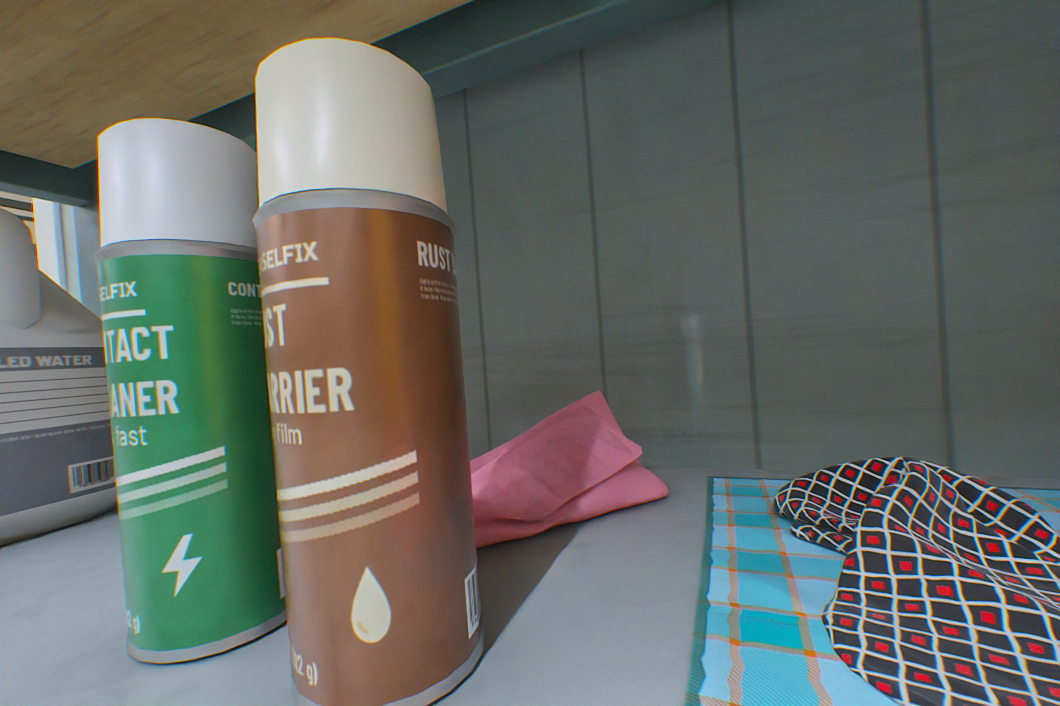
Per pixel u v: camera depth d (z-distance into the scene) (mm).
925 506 199
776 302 398
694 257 423
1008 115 335
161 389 168
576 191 463
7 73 385
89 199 600
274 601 187
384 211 136
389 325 136
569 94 462
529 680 148
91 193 602
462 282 519
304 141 133
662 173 430
